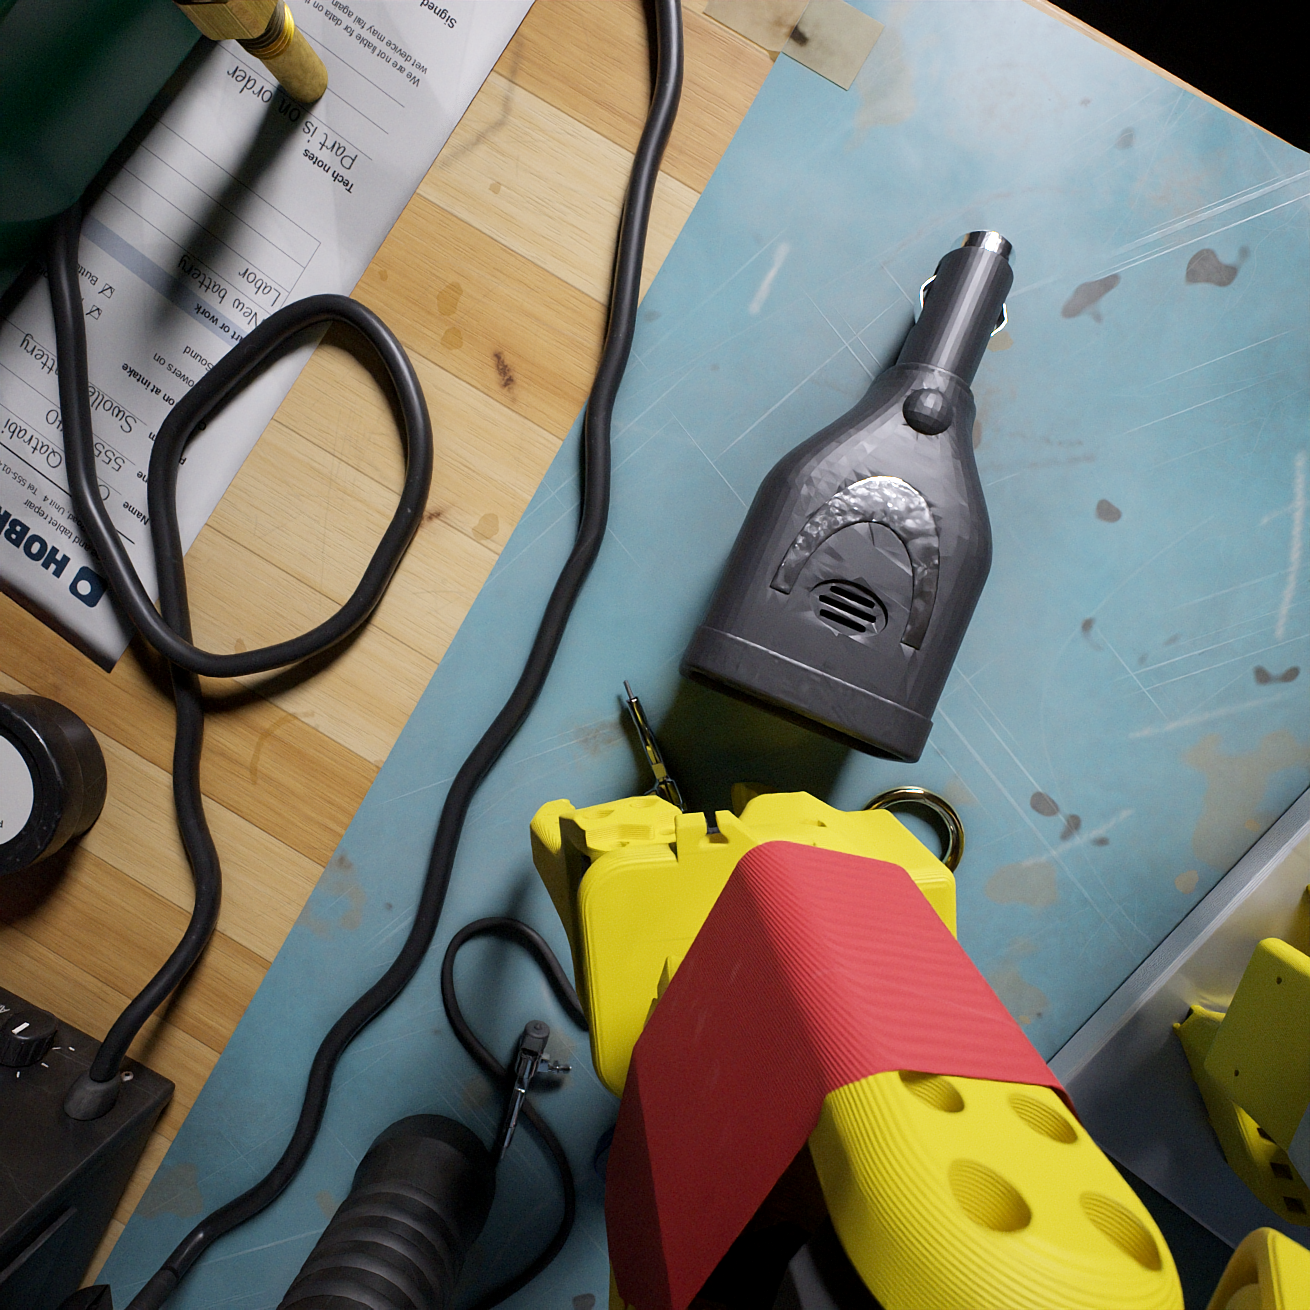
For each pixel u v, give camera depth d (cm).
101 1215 25.0
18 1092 22.6
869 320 21.1
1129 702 21.7
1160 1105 21.8
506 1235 25.3
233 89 21.9
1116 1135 22.0
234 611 23.8
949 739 22.2
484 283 22.0
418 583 23.2
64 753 22.9
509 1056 24.5
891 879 8.7
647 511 22.2
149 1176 26.4
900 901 8.3
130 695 24.4
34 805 22.8
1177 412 20.7
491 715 23.2
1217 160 19.9
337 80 21.7
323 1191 25.7
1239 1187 21.9
